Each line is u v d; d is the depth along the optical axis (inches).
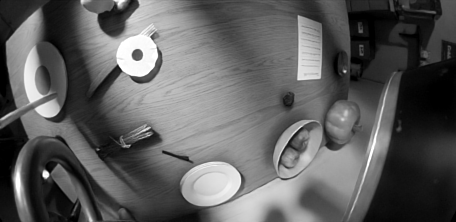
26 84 4.65
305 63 16.39
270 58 14.43
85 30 7.38
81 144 9.47
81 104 8.83
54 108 7.07
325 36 16.82
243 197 20.48
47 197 13.20
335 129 18.94
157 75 11.06
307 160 18.93
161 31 10.14
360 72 57.62
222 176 15.76
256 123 16.11
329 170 20.53
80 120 9.05
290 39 14.70
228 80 13.46
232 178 15.94
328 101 20.93
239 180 16.23
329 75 19.26
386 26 36.97
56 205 12.73
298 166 18.97
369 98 39.86
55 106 7.10
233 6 11.53
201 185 15.17
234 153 16.24
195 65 11.99
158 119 12.08
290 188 19.96
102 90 9.47
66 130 8.46
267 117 16.47
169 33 10.43
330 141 27.44
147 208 14.24
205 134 14.18
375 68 52.03
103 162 10.83
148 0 8.89
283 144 15.03
